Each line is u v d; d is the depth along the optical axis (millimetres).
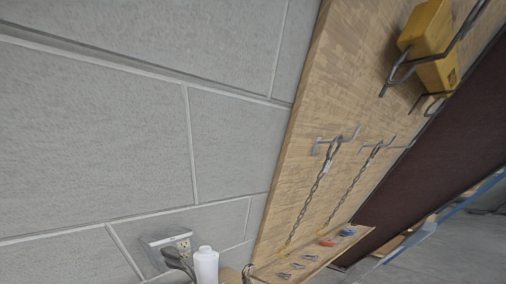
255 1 212
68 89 171
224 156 330
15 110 160
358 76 386
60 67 160
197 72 223
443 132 1049
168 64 202
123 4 158
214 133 289
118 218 287
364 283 1793
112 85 186
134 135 226
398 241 1913
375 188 1352
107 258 322
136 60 186
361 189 1062
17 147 175
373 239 1641
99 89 183
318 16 264
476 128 972
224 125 290
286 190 522
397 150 979
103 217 270
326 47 292
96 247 295
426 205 1279
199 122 263
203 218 408
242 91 274
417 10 326
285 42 263
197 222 404
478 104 928
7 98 154
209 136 287
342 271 1950
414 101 668
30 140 177
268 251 778
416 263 2118
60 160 200
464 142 1023
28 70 151
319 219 936
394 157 1040
